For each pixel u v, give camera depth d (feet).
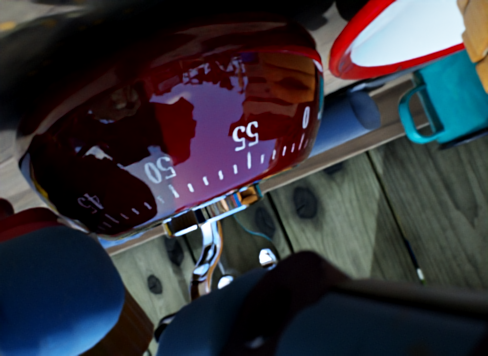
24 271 0.204
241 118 0.327
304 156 0.402
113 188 0.331
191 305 0.204
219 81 0.314
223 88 0.316
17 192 0.766
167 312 2.116
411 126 1.322
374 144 1.655
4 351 0.185
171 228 0.411
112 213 0.349
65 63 0.361
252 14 0.342
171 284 2.095
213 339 0.166
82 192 0.339
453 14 0.633
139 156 0.317
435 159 1.688
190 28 0.315
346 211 1.812
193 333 0.179
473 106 1.261
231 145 0.330
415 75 1.373
